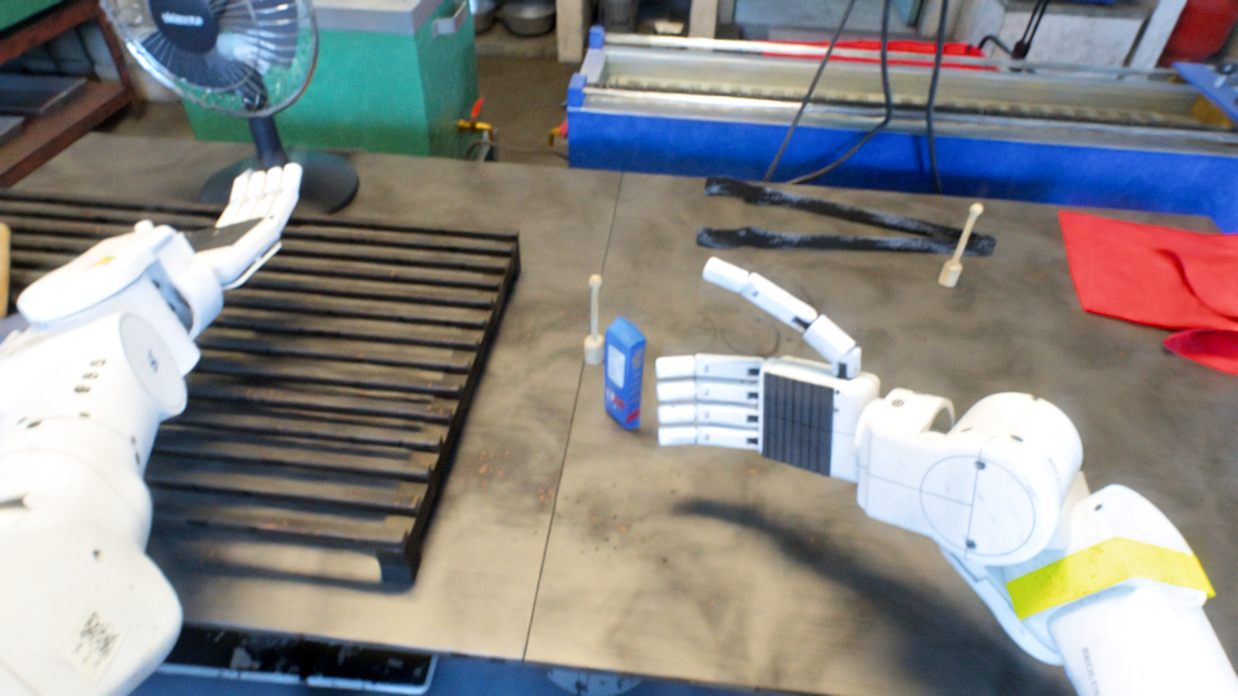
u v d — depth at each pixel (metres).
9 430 0.406
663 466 0.713
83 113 2.764
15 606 0.270
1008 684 0.564
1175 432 0.763
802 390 0.555
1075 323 0.892
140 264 0.554
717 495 0.689
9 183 2.451
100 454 0.396
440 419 0.677
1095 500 0.453
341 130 1.403
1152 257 0.994
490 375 0.800
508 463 0.711
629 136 1.292
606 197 1.083
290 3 0.851
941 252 0.993
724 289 0.925
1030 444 0.451
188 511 0.590
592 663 0.568
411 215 1.034
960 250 0.914
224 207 0.925
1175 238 1.038
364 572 0.621
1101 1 3.248
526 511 0.671
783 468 0.715
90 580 0.309
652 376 0.805
